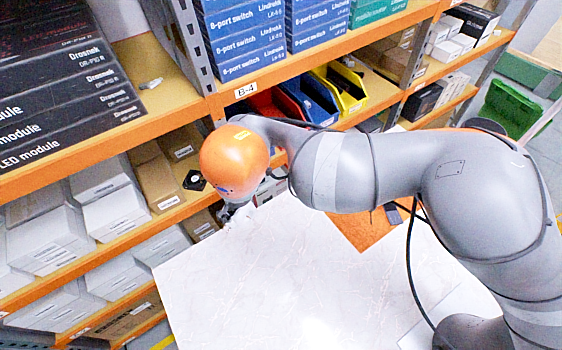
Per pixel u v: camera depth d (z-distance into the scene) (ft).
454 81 5.435
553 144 7.441
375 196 1.273
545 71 8.235
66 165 2.027
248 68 2.473
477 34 4.779
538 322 1.255
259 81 2.519
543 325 1.250
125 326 4.561
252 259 3.221
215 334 2.769
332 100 3.781
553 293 1.086
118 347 4.704
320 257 3.194
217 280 3.095
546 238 0.907
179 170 3.551
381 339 2.670
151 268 3.807
